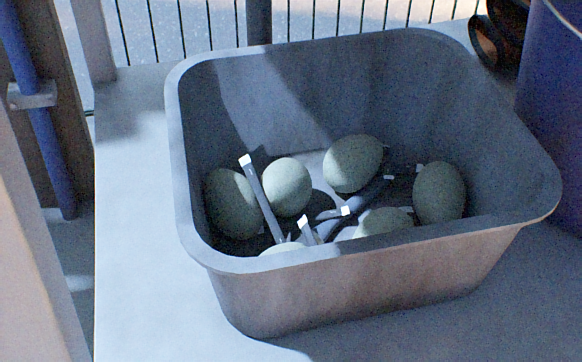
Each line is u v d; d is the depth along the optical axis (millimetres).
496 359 554
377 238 473
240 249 631
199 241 466
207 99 667
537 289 611
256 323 532
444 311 588
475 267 552
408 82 723
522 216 494
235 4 1009
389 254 498
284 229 653
